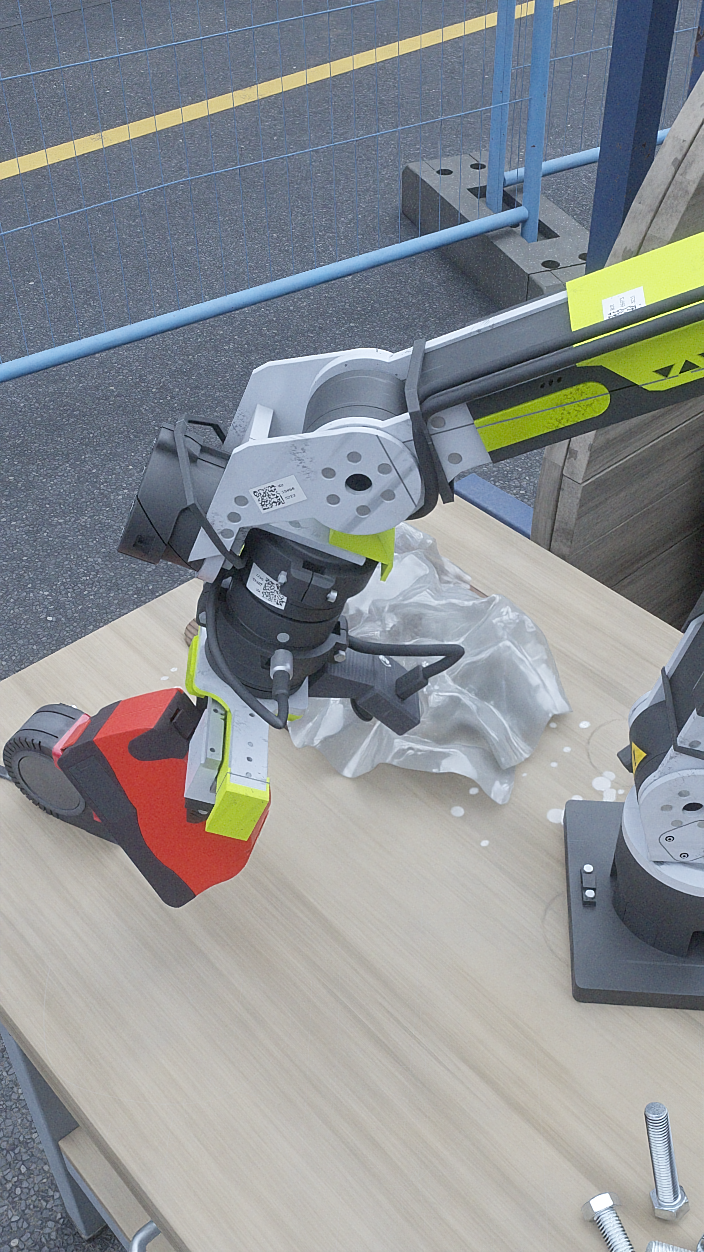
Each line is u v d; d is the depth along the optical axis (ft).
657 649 3.153
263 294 8.247
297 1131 2.231
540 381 1.655
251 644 2.011
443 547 3.469
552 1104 2.263
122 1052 2.348
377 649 2.153
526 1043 2.353
